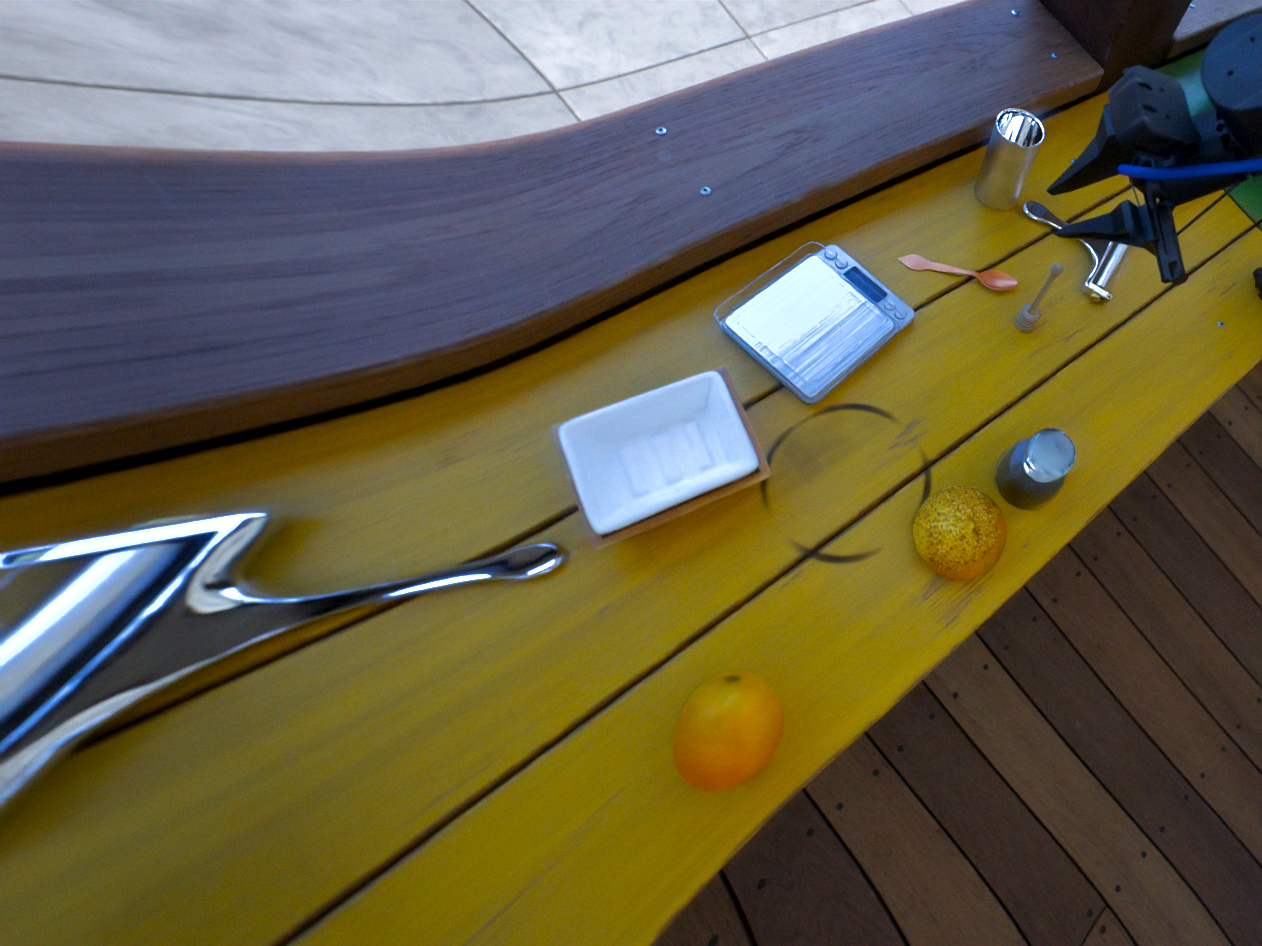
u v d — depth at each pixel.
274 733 0.409
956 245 0.690
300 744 0.408
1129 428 0.667
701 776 0.393
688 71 1.761
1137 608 1.561
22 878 0.394
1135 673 1.495
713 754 0.392
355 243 0.463
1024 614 1.467
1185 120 0.431
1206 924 1.319
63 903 0.392
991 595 0.553
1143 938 1.272
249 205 0.461
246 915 0.393
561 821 0.411
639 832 0.416
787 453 0.545
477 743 0.415
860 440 0.570
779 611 0.493
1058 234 0.538
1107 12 0.773
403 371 0.445
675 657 0.456
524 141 0.526
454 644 0.428
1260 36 0.397
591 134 0.548
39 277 0.432
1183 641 1.566
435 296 0.460
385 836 0.401
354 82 1.477
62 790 0.401
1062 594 1.515
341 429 0.459
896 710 1.299
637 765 0.426
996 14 0.790
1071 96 0.806
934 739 1.300
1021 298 0.689
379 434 0.461
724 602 0.482
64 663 0.406
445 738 0.414
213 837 0.398
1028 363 0.659
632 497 0.470
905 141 0.662
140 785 0.402
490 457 0.469
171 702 0.413
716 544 0.497
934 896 1.186
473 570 0.436
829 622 0.502
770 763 0.449
